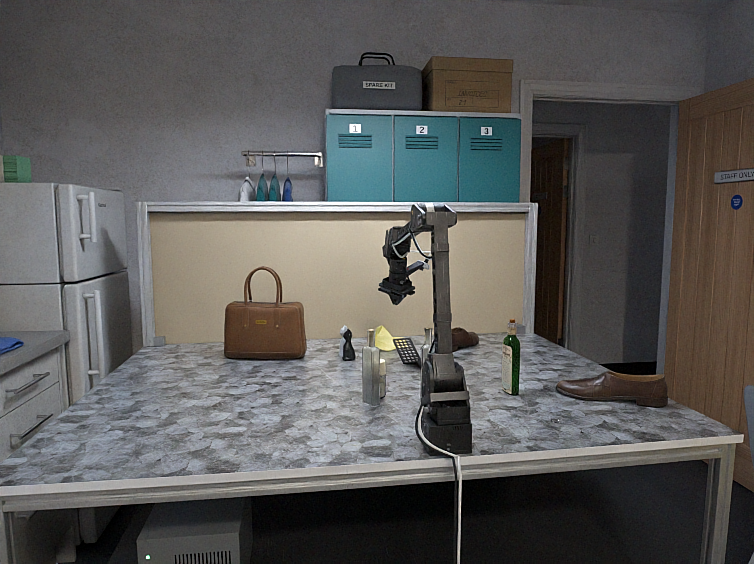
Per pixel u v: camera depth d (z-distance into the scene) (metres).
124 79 2.595
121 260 2.371
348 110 2.308
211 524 1.423
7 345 1.593
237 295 2.177
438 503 1.989
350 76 2.392
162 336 2.133
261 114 2.692
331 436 1.229
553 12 2.815
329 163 2.306
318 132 2.737
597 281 4.319
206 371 1.761
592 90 2.872
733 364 2.594
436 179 2.370
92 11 2.542
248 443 1.190
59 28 2.532
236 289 2.173
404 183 2.355
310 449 1.159
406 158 2.344
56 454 1.127
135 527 1.825
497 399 1.482
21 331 1.882
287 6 2.649
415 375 1.715
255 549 1.707
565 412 1.378
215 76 2.645
